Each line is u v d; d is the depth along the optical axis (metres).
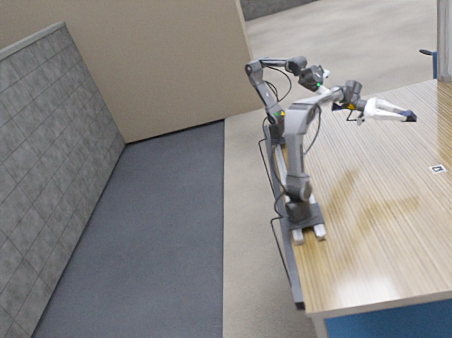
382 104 1.510
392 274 1.166
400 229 1.307
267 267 2.562
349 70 5.066
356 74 4.887
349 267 1.234
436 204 1.357
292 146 1.304
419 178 1.498
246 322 2.248
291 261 1.329
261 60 1.764
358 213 1.430
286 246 1.396
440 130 1.731
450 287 1.077
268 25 8.682
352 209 1.458
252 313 2.289
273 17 9.260
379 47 5.474
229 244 2.861
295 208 1.388
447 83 2.083
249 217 3.063
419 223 1.306
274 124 1.948
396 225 1.327
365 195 1.504
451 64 2.048
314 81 1.606
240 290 2.462
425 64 4.553
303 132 1.287
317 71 1.603
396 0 7.369
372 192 1.507
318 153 1.858
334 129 2.010
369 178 1.586
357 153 1.764
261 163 3.709
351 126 1.986
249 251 2.738
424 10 6.337
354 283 1.177
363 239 1.316
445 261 1.152
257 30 8.572
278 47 6.942
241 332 2.201
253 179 3.512
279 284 2.414
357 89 1.514
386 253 1.239
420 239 1.248
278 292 2.364
